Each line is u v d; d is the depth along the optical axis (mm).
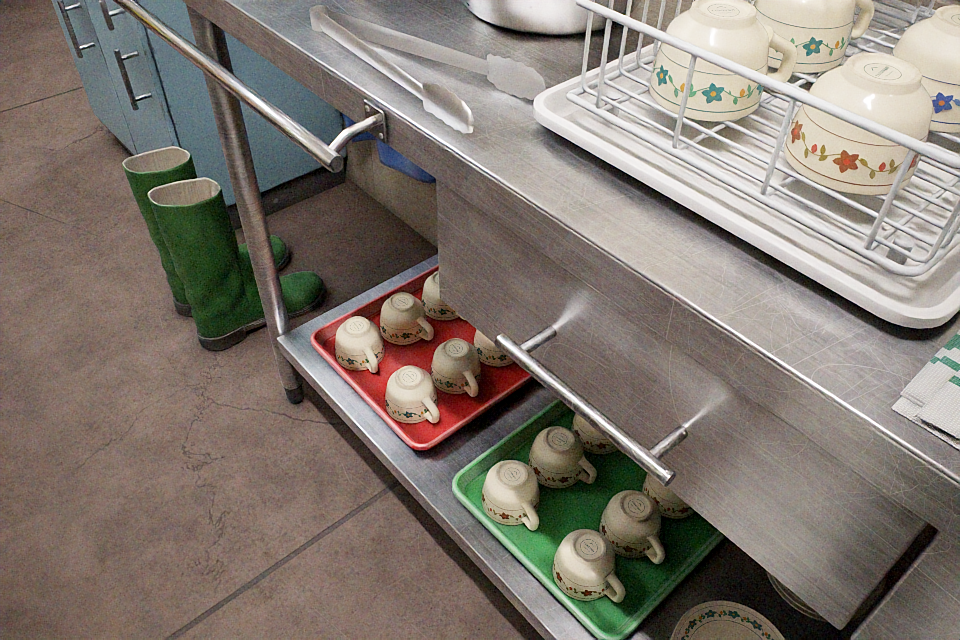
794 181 549
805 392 420
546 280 573
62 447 1402
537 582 1015
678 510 1067
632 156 570
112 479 1354
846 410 404
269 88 1711
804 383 418
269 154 1806
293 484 1352
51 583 1214
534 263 575
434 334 1341
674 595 1004
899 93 460
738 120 610
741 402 471
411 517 1307
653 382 529
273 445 1411
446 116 592
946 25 525
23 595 1199
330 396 1241
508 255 597
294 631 1164
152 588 1210
